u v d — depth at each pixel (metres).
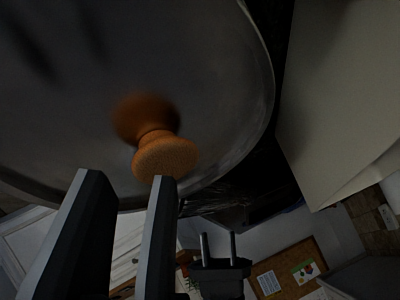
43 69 0.064
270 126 0.299
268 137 0.328
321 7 0.127
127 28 0.063
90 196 0.067
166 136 0.097
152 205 0.073
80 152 0.093
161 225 0.070
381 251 0.994
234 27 0.076
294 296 1.619
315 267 1.607
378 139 0.132
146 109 0.089
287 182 0.488
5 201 1.184
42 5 0.054
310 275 1.610
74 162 0.097
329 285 0.886
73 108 0.075
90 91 0.073
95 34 0.061
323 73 0.150
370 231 1.012
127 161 0.114
